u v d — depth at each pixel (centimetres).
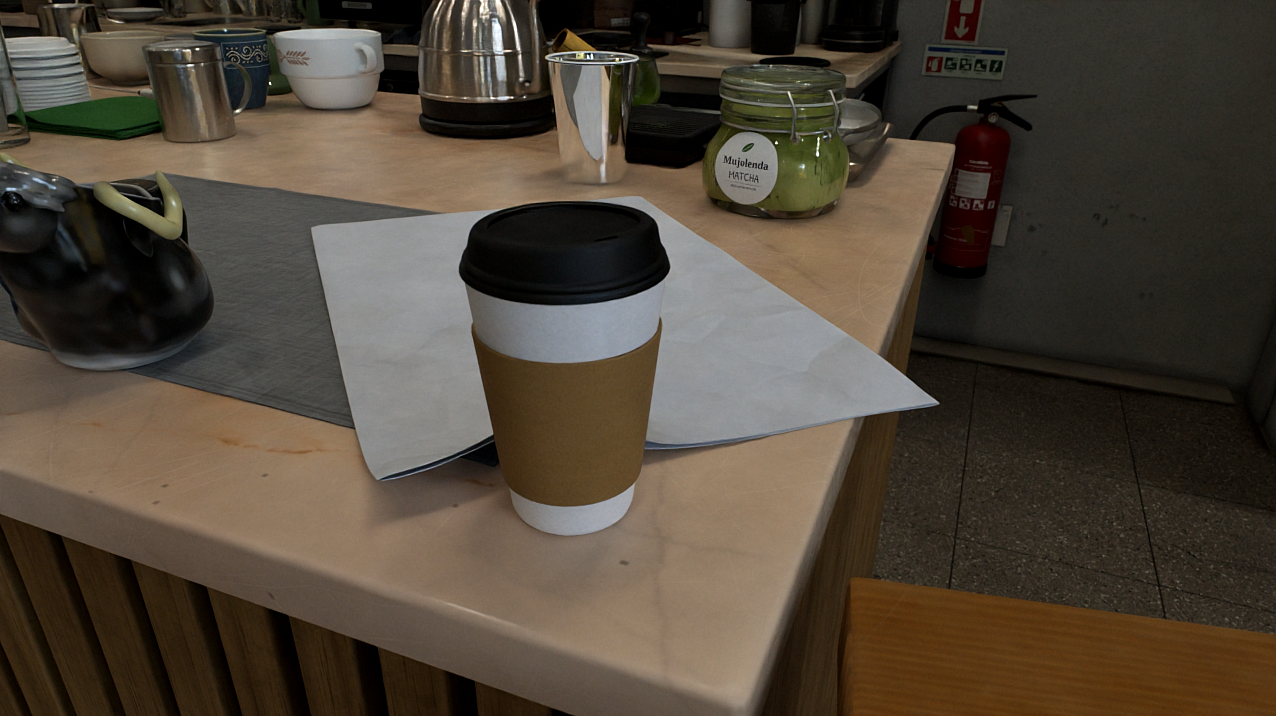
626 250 24.6
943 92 248.7
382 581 27.3
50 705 49.0
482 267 24.9
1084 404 243.0
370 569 27.8
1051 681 24.1
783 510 31.1
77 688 46.7
